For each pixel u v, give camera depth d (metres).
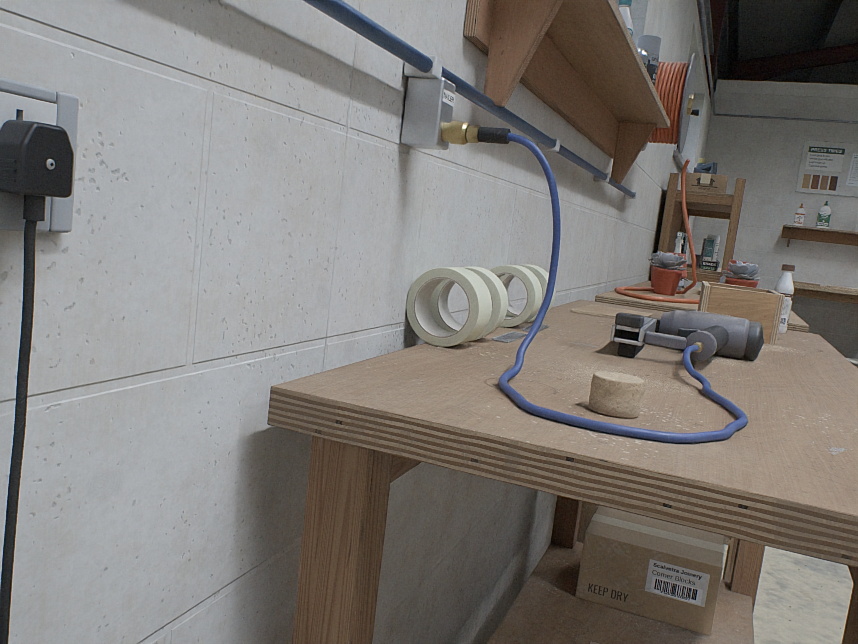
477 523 1.539
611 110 2.083
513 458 0.595
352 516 0.688
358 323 0.888
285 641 0.843
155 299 0.565
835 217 7.009
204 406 0.640
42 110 0.439
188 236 0.588
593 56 1.498
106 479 0.547
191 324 0.608
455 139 0.896
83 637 0.550
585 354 1.080
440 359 0.905
